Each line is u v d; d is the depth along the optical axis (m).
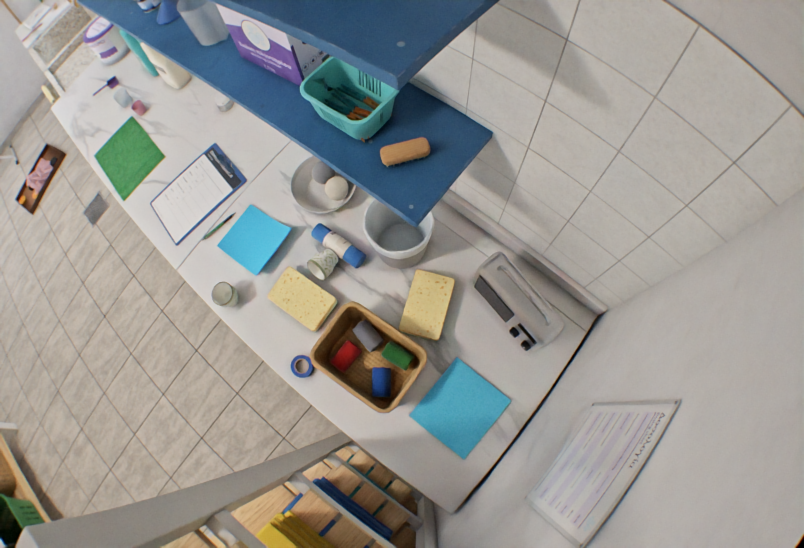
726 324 0.433
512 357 1.119
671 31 0.378
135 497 1.856
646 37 0.415
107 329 2.160
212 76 0.947
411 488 1.382
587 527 0.421
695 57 0.380
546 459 0.758
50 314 2.216
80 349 2.132
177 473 1.899
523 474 0.811
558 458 0.691
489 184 1.033
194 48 0.991
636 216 0.718
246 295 1.217
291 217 1.280
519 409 1.076
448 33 0.415
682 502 0.298
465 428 1.067
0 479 1.574
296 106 0.891
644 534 0.316
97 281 2.257
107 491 1.864
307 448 0.974
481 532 0.747
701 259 0.641
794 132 0.326
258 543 0.438
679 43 0.383
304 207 1.243
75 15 2.041
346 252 1.185
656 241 0.724
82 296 2.235
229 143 1.383
